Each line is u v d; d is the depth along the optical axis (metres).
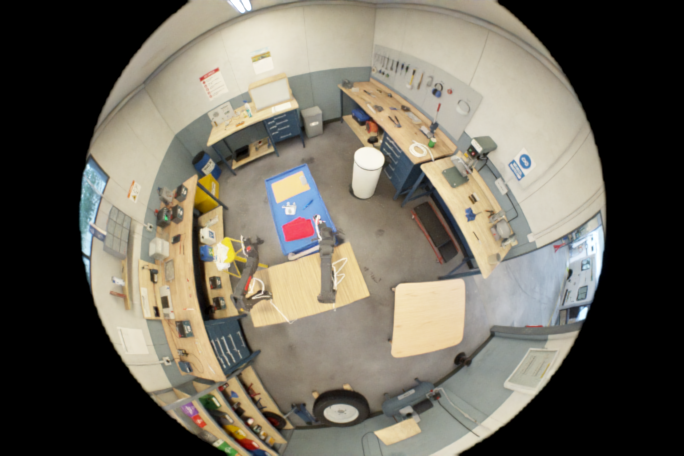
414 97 1.686
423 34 0.863
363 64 2.031
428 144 1.553
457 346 1.369
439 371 1.229
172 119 1.251
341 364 1.394
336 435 0.610
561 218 0.408
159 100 0.791
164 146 1.250
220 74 1.237
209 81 1.219
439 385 1.048
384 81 2.026
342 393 1.081
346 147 2.744
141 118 0.573
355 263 1.137
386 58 1.643
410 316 1.293
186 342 0.667
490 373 0.643
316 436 0.588
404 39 1.136
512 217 1.025
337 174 2.484
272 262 1.921
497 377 0.490
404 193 2.348
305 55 1.605
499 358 0.753
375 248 2.008
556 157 0.350
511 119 0.674
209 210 2.217
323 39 1.421
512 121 0.674
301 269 1.116
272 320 0.948
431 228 2.003
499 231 1.049
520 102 0.485
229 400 0.627
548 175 0.494
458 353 1.313
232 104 1.802
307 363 1.388
